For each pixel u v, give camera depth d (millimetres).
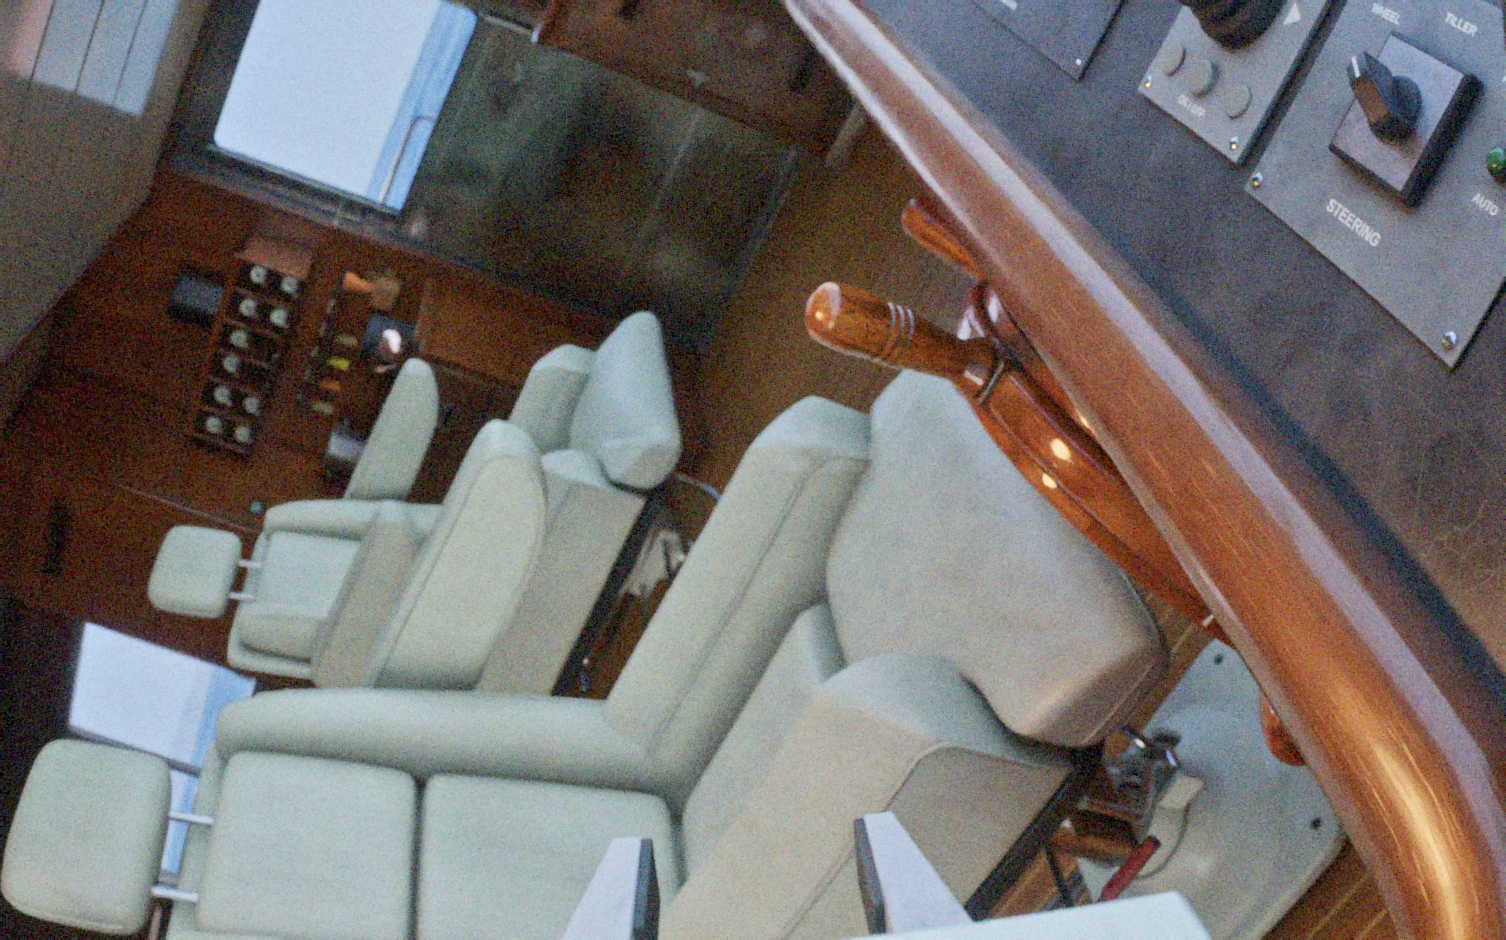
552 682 2709
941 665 1124
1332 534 335
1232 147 450
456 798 1491
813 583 1488
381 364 3907
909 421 1390
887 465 1382
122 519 3735
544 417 2888
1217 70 472
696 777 1620
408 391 2905
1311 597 325
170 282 3891
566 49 3343
